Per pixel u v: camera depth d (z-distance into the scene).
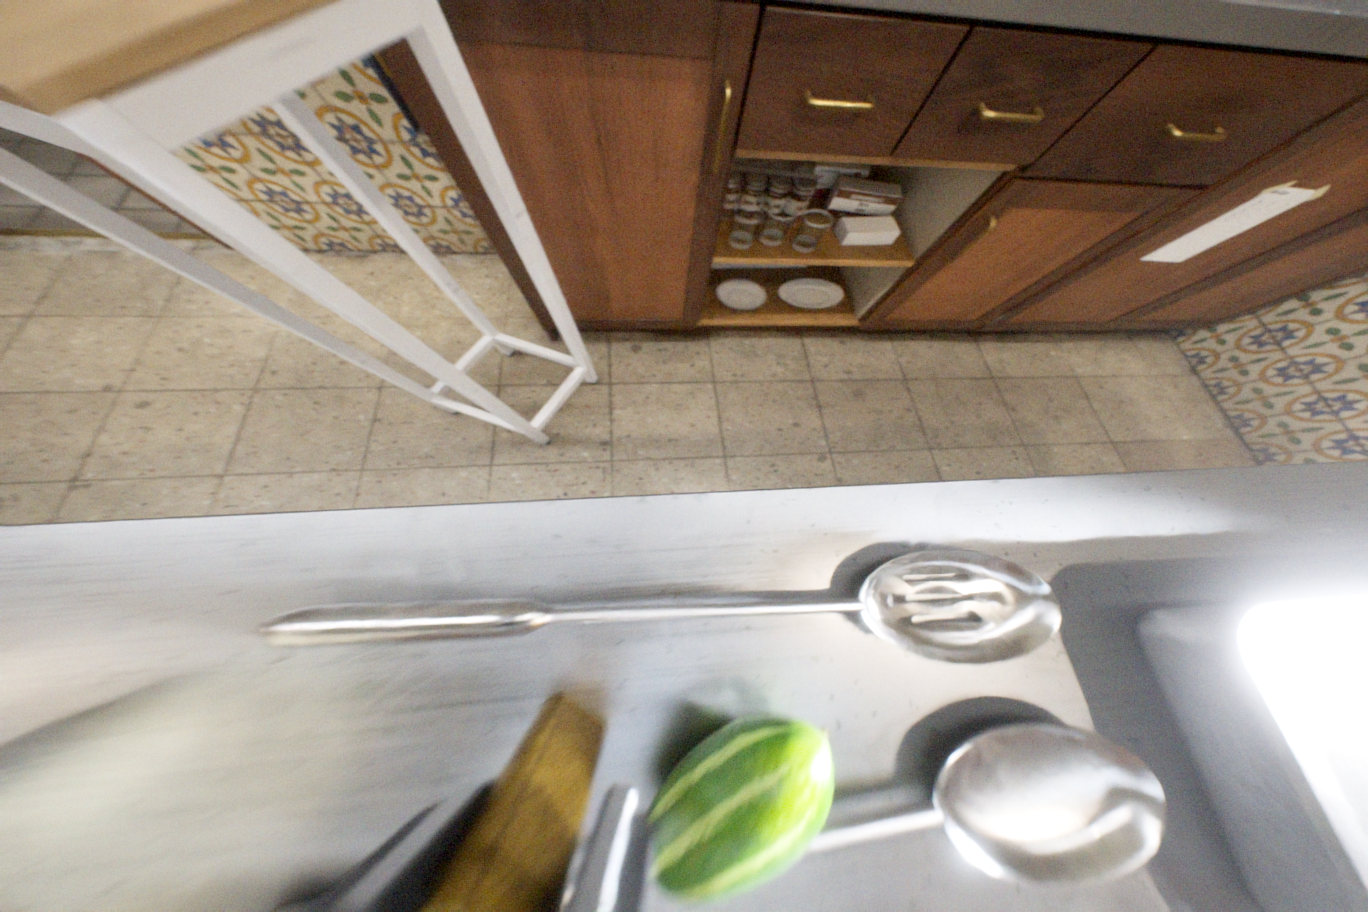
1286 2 0.451
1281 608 0.121
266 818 0.110
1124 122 0.584
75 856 0.104
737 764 0.101
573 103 0.520
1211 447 1.284
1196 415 1.331
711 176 0.638
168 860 0.105
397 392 1.096
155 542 0.134
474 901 0.060
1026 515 0.168
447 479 1.015
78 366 1.041
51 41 0.198
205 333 1.112
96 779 0.110
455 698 0.125
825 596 0.147
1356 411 1.093
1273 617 0.120
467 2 0.412
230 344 1.106
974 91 0.529
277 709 0.120
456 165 0.595
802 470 1.117
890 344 1.328
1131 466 1.226
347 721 0.120
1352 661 0.152
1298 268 1.011
